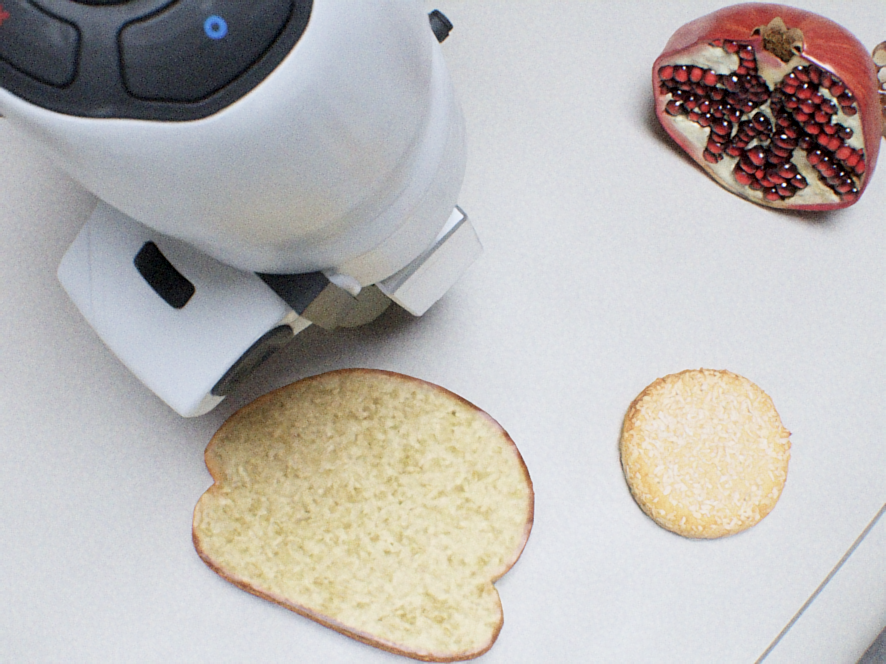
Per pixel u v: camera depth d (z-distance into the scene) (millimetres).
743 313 520
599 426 499
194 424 489
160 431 487
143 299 329
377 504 459
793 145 500
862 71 465
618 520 486
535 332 511
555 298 517
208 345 325
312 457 464
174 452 484
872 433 507
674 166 543
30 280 506
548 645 468
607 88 556
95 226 332
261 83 191
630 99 555
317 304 308
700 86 504
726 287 524
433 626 445
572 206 533
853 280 530
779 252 532
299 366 500
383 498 460
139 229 326
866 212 542
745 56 474
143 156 194
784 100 481
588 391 504
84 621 459
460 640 444
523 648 467
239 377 341
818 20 475
